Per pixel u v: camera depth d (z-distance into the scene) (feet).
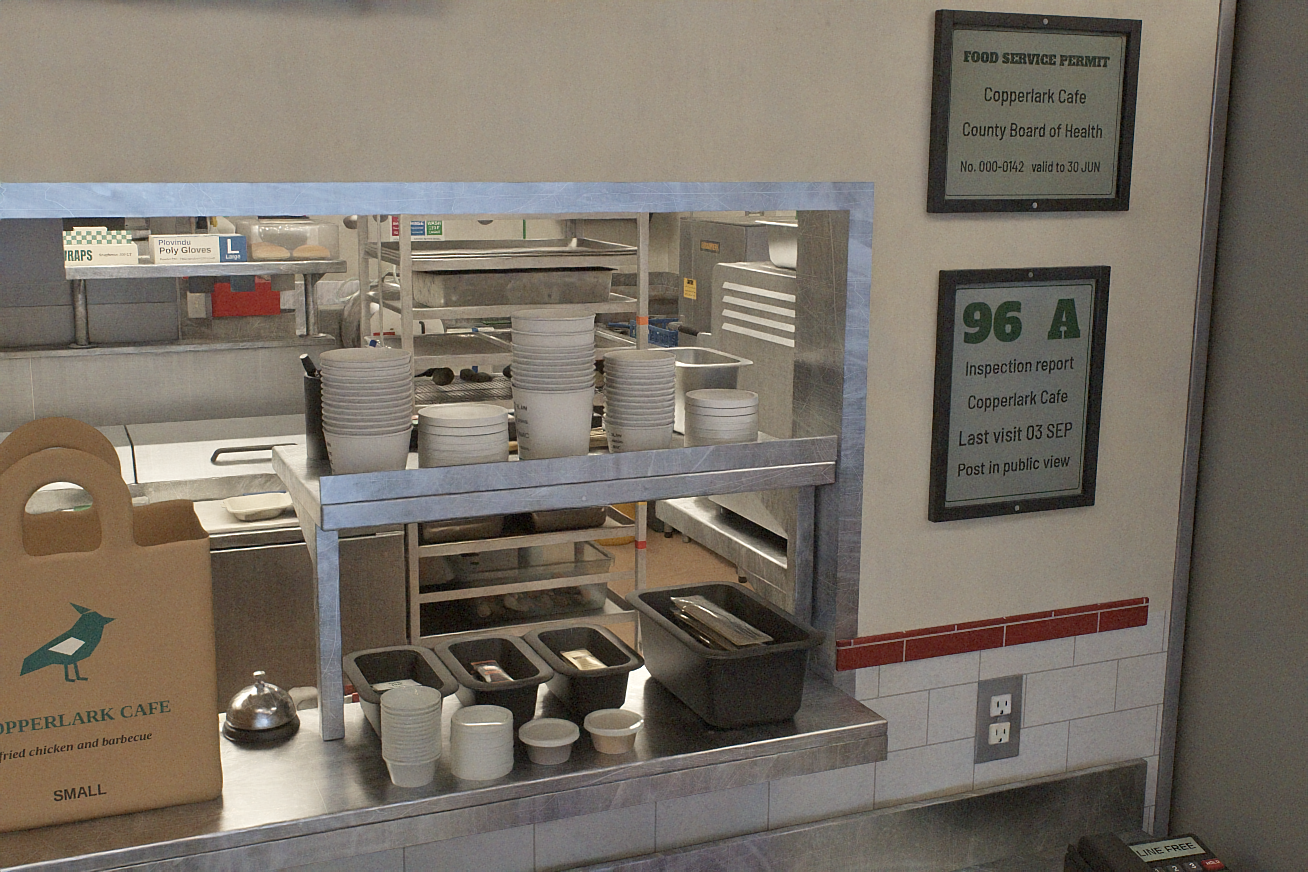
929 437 5.885
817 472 5.722
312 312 14.295
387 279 25.536
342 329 16.263
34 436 4.908
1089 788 6.424
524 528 13.473
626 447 5.594
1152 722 6.655
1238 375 6.263
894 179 5.604
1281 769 6.192
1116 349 6.181
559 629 5.879
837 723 5.491
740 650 5.309
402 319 12.054
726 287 6.963
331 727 5.282
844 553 5.817
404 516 5.089
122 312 13.909
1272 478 6.129
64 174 4.452
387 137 4.816
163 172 4.562
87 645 4.554
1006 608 6.200
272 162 4.686
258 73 4.620
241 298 20.313
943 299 5.743
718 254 20.485
